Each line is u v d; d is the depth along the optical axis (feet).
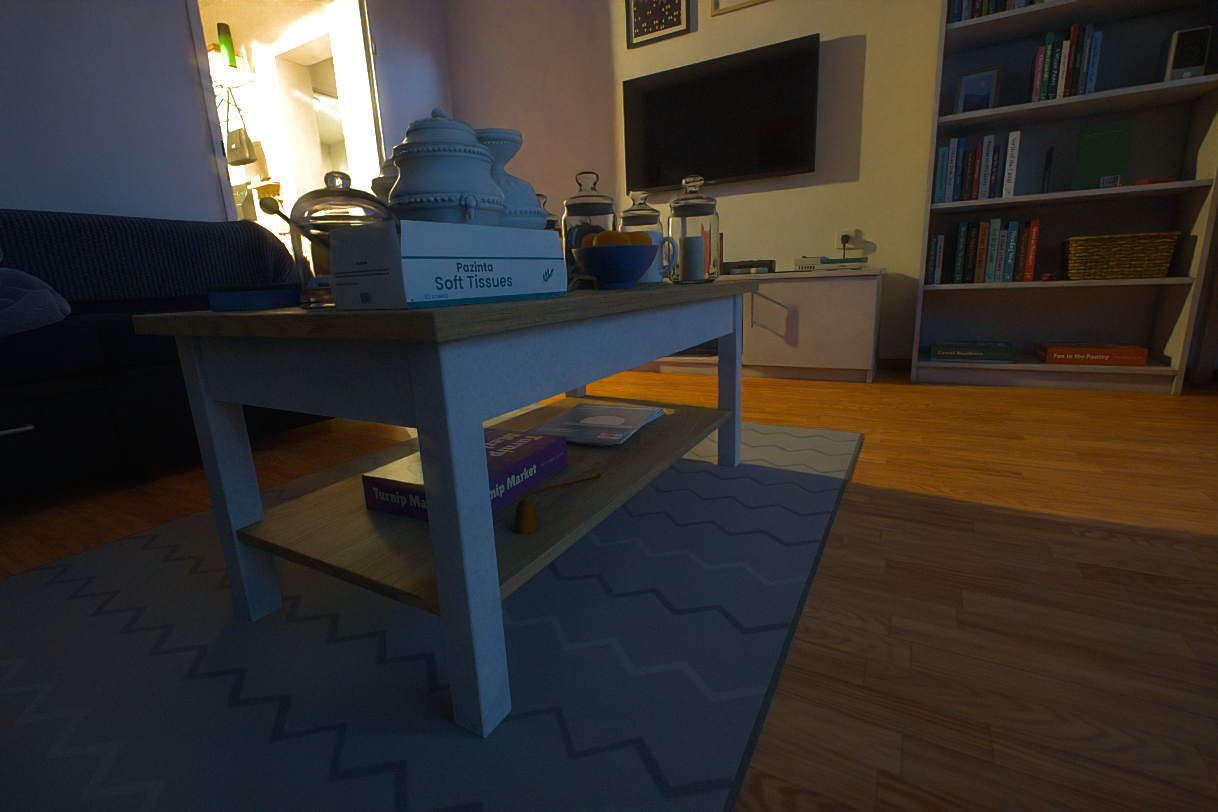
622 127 9.495
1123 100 5.889
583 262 2.895
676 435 3.616
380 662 2.249
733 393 4.188
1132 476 3.831
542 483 2.865
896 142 7.574
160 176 7.029
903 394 6.584
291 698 2.070
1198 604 2.402
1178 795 1.558
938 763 1.697
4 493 3.801
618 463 3.121
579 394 4.936
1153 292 6.533
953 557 2.885
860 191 7.921
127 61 6.650
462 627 1.769
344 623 2.524
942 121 6.465
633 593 2.662
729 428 4.267
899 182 7.660
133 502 4.199
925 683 2.025
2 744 1.908
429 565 2.074
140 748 1.868
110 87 6.531
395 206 2.272
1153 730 1.776
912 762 1.705
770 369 7.928
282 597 2.763
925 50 7.192
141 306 6.183
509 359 1.846
